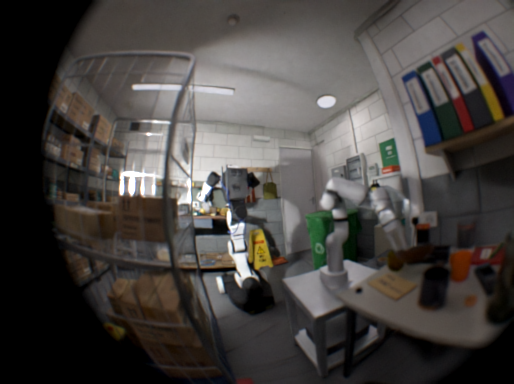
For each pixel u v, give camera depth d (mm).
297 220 2904
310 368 327
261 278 1393
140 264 212
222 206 2254
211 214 1695
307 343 490
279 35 1126
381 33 889
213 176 1341
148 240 378
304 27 1063
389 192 1757
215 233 2090
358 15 920
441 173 610
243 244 1364
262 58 1377
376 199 605
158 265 249
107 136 951
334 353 385
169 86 1326
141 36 597
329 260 662
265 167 2799
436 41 544
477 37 210
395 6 715
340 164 2588
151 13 465
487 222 345
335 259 650
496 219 304
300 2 814
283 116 2672
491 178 364
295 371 302
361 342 435
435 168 642
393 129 887
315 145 3338
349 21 992
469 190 463
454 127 371
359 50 1330
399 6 686
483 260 233
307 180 3233
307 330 564
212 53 1157
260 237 2208
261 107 2310
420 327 151
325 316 398
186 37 870
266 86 1840
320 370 270
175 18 639
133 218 360
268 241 2487
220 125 2564
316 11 904
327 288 592
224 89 1700
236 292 1044
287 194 2945
